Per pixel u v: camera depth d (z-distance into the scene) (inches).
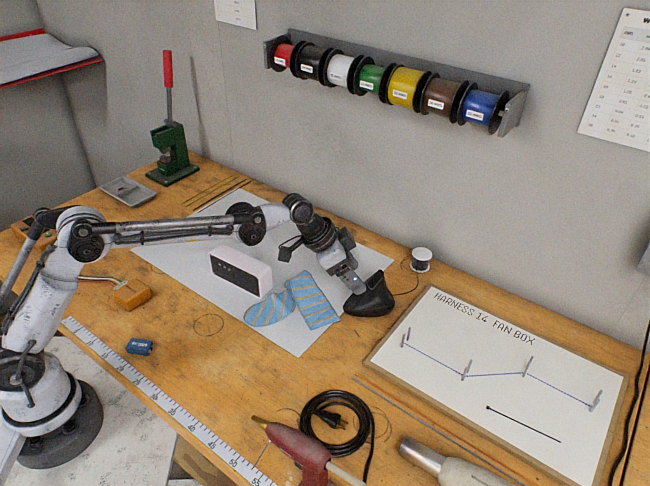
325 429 31.98
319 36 41.42
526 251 39.85
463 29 34.05
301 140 49.33
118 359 36.05
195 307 40.49
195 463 58.51
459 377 34.90
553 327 39.56
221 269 42.36
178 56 54.57
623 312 37.33
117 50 61.32
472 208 40.95
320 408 32.96
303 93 46.02
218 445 30.90
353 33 39.54
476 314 39.87
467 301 41.07
